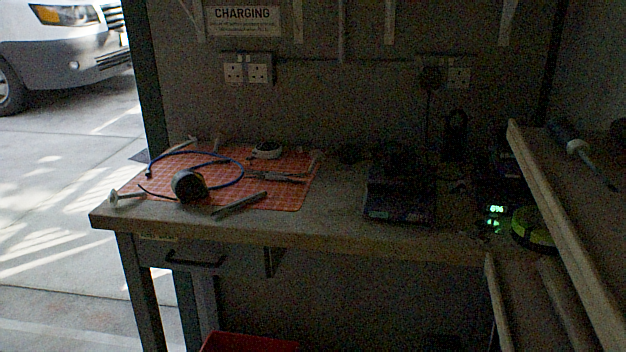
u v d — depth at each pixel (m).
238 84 1.239
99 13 4.463
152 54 1.295
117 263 2.365
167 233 0.984
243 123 1.330
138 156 3.598
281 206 1.008
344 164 1.201
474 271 1.386
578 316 0.611
